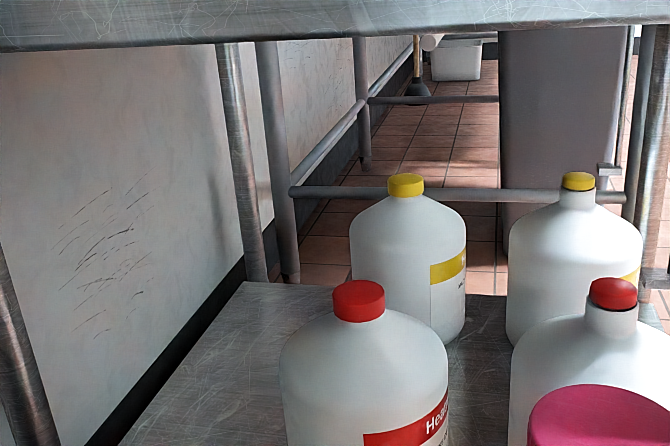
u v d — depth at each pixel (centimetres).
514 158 129.3
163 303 96.6
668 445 17.6
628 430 18.2
